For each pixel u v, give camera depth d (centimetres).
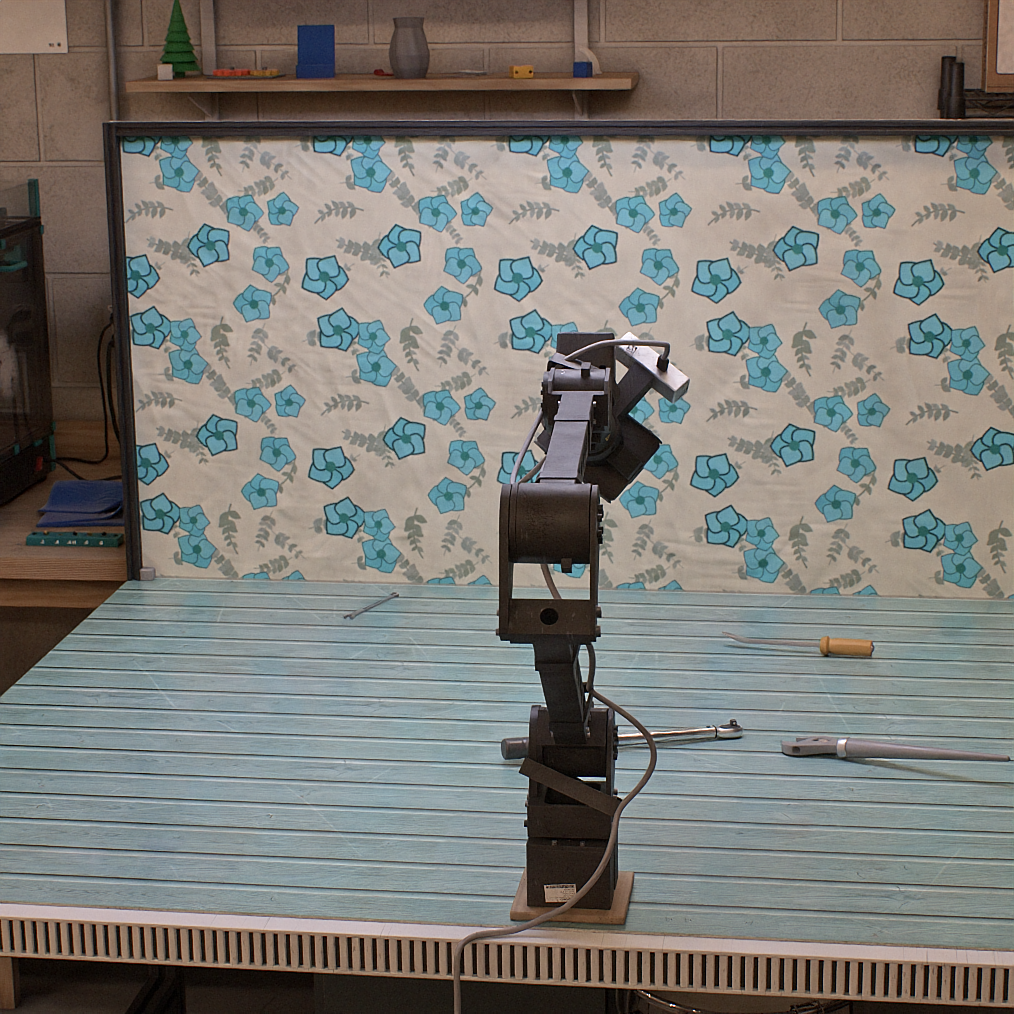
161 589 344.4
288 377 339.9
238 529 346.8
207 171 334.1
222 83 385.7
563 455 211.8
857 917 226.8
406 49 382.3
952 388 326.3
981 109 390.8
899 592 334.6
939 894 231.9
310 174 332.0
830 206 322.5
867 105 392.8
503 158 327.5
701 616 327.1
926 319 324.5
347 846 246.4
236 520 346.5
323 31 394.1
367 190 331.4
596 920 226.1
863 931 223.7
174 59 394.0
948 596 333.7
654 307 329.6
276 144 331.6
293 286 336.4
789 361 328.7
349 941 226.2
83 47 407.3
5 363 382.5
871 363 327.1
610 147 324.9
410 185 330.3
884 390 327.8
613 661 307.5
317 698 294.3
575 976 223.6
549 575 209.1
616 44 395.9
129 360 342.0
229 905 231.7
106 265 416.1
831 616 326.2
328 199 332.5
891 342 326.0
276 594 341.0
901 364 326.5
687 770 267.3
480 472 339.3
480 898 232.6
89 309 418.6
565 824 226.8
